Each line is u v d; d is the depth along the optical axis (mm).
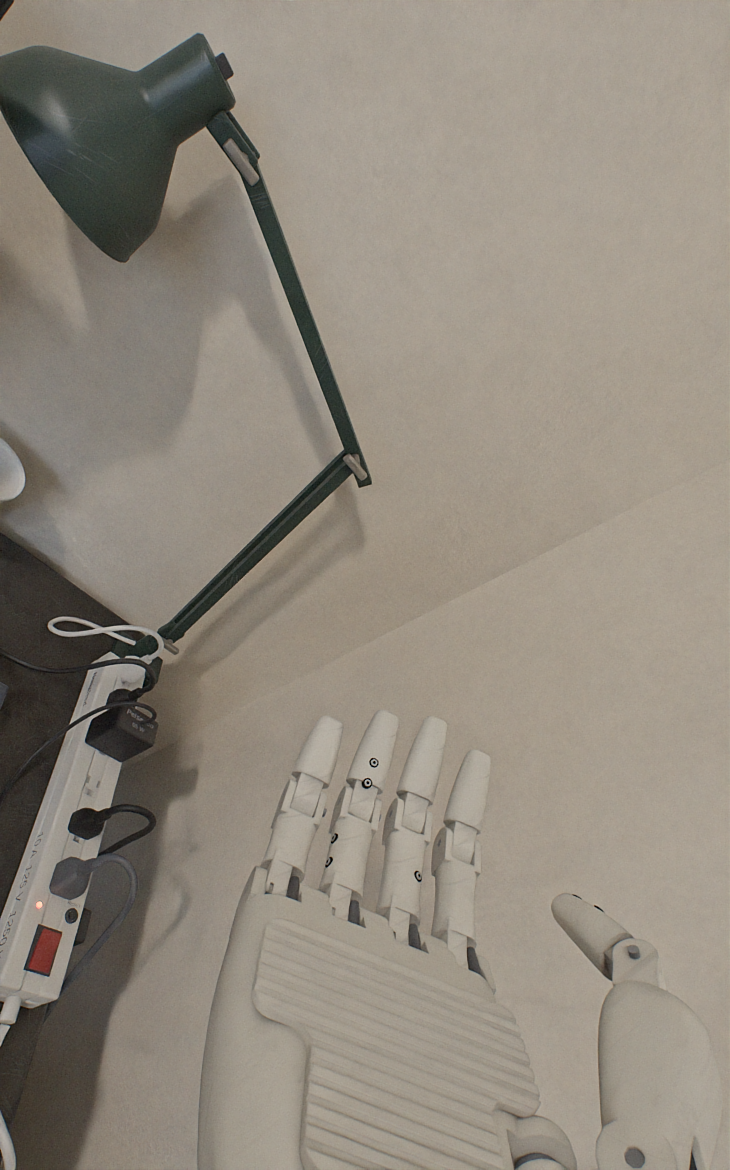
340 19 470
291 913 176
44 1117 761
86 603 803
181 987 751
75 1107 742
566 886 562
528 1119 144
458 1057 149
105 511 753
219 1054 138
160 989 769
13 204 542
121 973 823
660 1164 130
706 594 648
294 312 540
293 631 898
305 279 589
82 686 741
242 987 150
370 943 179
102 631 696
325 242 568
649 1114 138
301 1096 126
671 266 591
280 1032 138
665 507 745
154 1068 708
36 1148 742
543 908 563
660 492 760
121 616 868
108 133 415
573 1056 488
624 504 770
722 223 568
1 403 660
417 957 183
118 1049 753
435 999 163
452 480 740
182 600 852
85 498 740
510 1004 534
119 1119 697
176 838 916
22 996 523
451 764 711
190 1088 667
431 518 776
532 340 633
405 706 804
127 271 579
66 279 582
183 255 572
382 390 664
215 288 591
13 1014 514
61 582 785
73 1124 730
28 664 675
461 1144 129
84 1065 770
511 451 717
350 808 230
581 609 730
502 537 799
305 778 228
